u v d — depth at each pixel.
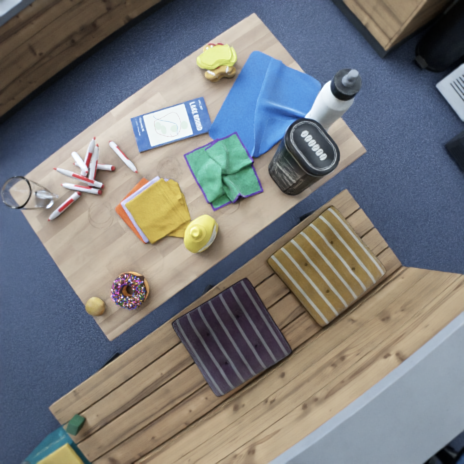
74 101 1.395
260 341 0.850
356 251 0.861
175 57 1.405
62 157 0.631
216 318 0.850
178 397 0.888
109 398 0.888
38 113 1.392
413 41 1.411
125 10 1.268
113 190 0.627
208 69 0.610
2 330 1.340
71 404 0.886
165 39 1.410
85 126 1.388
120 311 0.615
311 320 0.900
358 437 0.505
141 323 1.343
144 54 1.406
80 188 0.612
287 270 0.862
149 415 0.885
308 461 0.503
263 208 0.625
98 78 1.400
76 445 0.933
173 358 0.894
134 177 0.629
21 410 1.321
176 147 0.632
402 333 0.628
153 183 0.610
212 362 0.845
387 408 0.507
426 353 0.515
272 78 0.629
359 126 1.389
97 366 1.333
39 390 1.326
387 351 0.609
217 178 0.600
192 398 0.888
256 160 0.630
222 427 0.764
